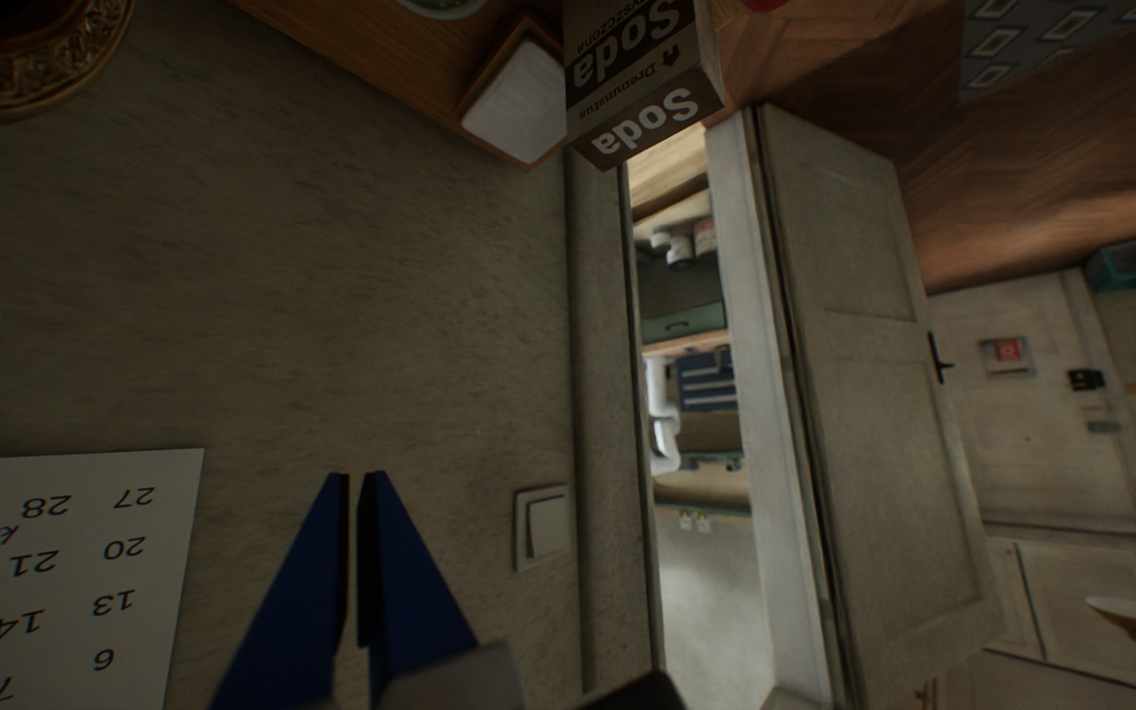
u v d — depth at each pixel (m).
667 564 2.305
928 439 1.510
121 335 0.241
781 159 1.455
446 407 0.392
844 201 1.619
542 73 0.340
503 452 0.433
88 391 0.228
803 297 1.332
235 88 0.308
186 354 0.261
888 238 1.717
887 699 1.102
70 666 0.203
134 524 0.227
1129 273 2.932
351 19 0.312
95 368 0.232
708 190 1.826
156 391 0.248
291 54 0.343
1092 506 3.198
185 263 0.269
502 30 0.326
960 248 2.942
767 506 1.288
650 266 2.669
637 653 0.514
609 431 0.550
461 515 0.384
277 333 0.300
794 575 1.210
